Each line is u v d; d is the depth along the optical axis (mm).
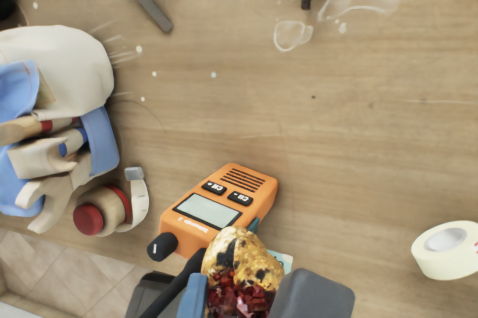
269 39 360
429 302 380
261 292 215
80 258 2123
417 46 313
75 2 436
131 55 428
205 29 383
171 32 399
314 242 410
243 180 383
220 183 371
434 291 374
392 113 337
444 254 306
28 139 384
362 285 404
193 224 307
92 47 422
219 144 419
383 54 325
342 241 397
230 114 402
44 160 363
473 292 359
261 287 214
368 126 349
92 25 437
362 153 359
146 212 481
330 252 407
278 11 348
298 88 364
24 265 2374
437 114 323
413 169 345
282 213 415
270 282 217
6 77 365
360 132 354
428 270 318
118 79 446
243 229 247
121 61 437
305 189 395
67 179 406
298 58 355
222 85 395
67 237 581
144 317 239
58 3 446
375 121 345
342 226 391
